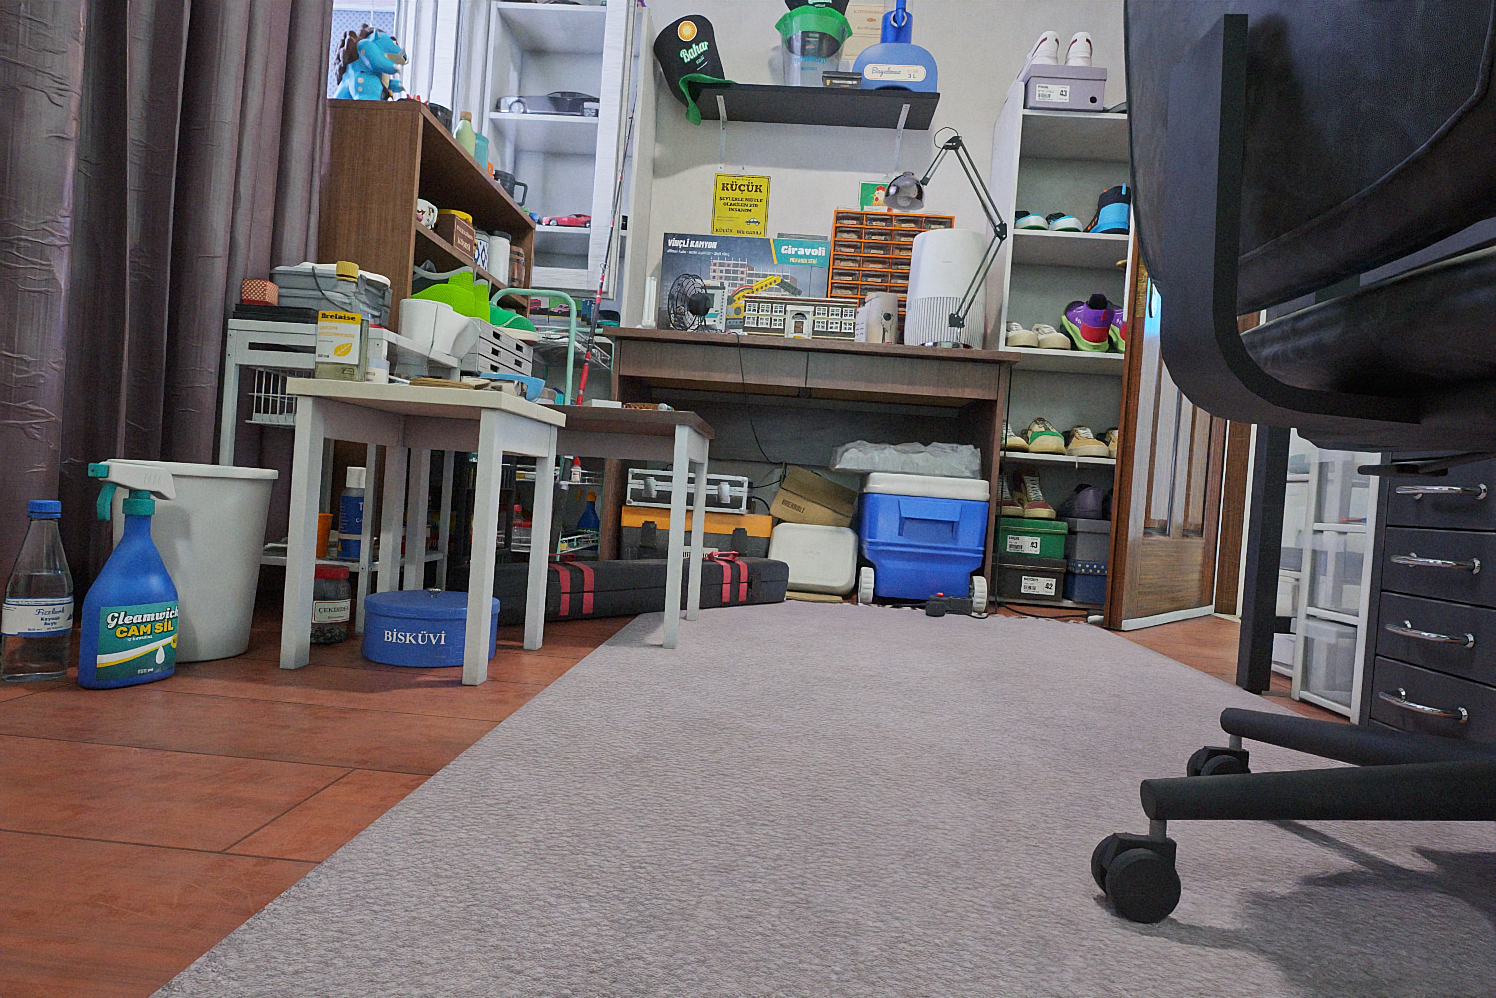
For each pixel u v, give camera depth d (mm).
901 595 2350
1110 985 520
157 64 1359
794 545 2523
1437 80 446
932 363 2403
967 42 2986
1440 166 460
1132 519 2228
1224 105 576
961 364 2398
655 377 2458
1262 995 521
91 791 713
